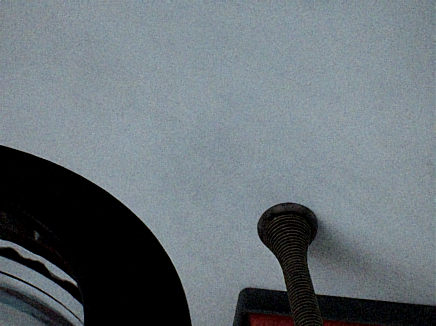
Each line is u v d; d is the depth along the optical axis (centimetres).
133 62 28.5
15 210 9.4
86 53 28.3
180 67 28.6
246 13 27.6
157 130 29.9
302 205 31.6
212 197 31.5
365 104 29.5
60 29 27.8
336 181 31.2
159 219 32.0
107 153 30.4
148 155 30.5
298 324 26.9
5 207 9.5
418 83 29.1
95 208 9.6
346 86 29.1
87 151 30.3
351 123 29.9
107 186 31.2
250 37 28.1
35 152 30.3
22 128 29.8
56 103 29.3
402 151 30.5
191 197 31.5
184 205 31.7
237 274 33.5
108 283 8.5
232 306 34.4
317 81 29.0
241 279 33.6
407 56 28.5
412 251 33.0
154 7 27.5
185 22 27.8
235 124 29.8
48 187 9.8
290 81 29.0
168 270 8.8
